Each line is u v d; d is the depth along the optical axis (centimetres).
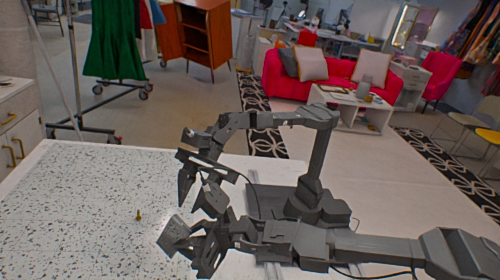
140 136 301.4
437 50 645.8
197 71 525.5
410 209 274.0
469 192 320.9
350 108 410.0
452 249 46.1
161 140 301.8
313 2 1233.3
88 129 261.7
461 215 280.4
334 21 981.5
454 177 345.3
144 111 351.9
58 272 80.5
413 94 539.0
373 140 397.4
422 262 44.0
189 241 54.3
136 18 323.1
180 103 390.8
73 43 227.6
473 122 398.2
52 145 129.4
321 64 455.8
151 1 406.5
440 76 551.6
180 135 317.5
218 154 65.2
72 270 81.7
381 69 487.5
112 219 99.6
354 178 303.0
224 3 421.4
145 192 113.9
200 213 109.5
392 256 44.9
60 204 101.3
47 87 362.1
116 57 334.9
